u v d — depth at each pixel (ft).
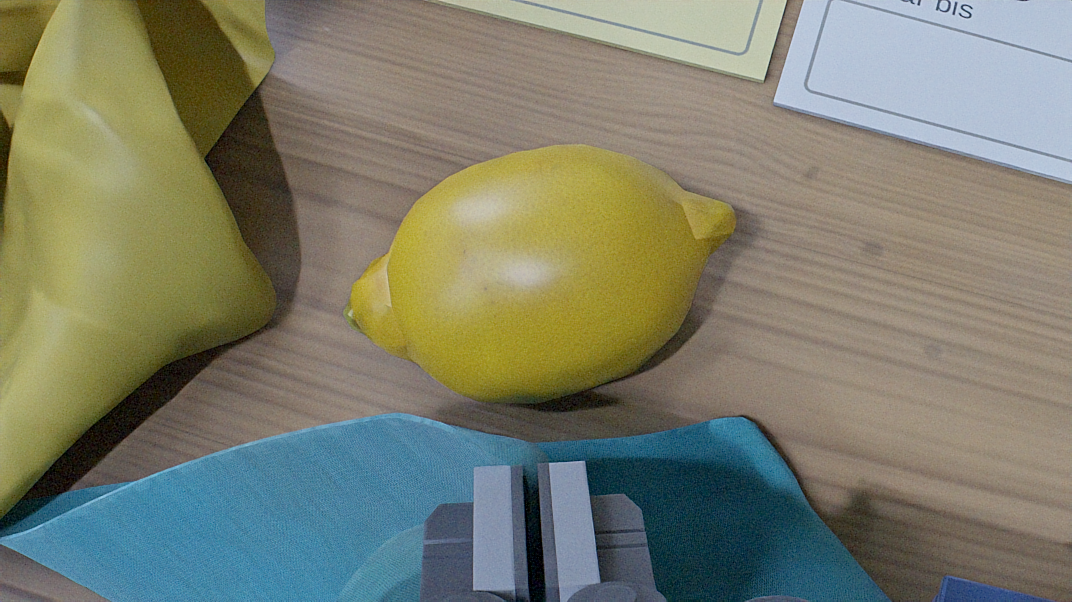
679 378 1.148
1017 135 1.283
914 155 1.264
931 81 1.292
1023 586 1.122
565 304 1.004
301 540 0.894
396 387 1.108
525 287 0.998
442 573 0.684
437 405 1.107
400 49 1.229
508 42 1.248
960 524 1.135
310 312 1.121
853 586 1.058
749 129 1.250
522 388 1.035
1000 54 1.315
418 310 1.013
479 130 1.210
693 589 1.069
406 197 1.174
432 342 1.014
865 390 1.169
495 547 0.682
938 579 1.114
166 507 0.890
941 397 1.176
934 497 1.141
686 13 1.282
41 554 0.927
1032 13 1.339
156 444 1.056
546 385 1.038
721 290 1.185
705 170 1.227
